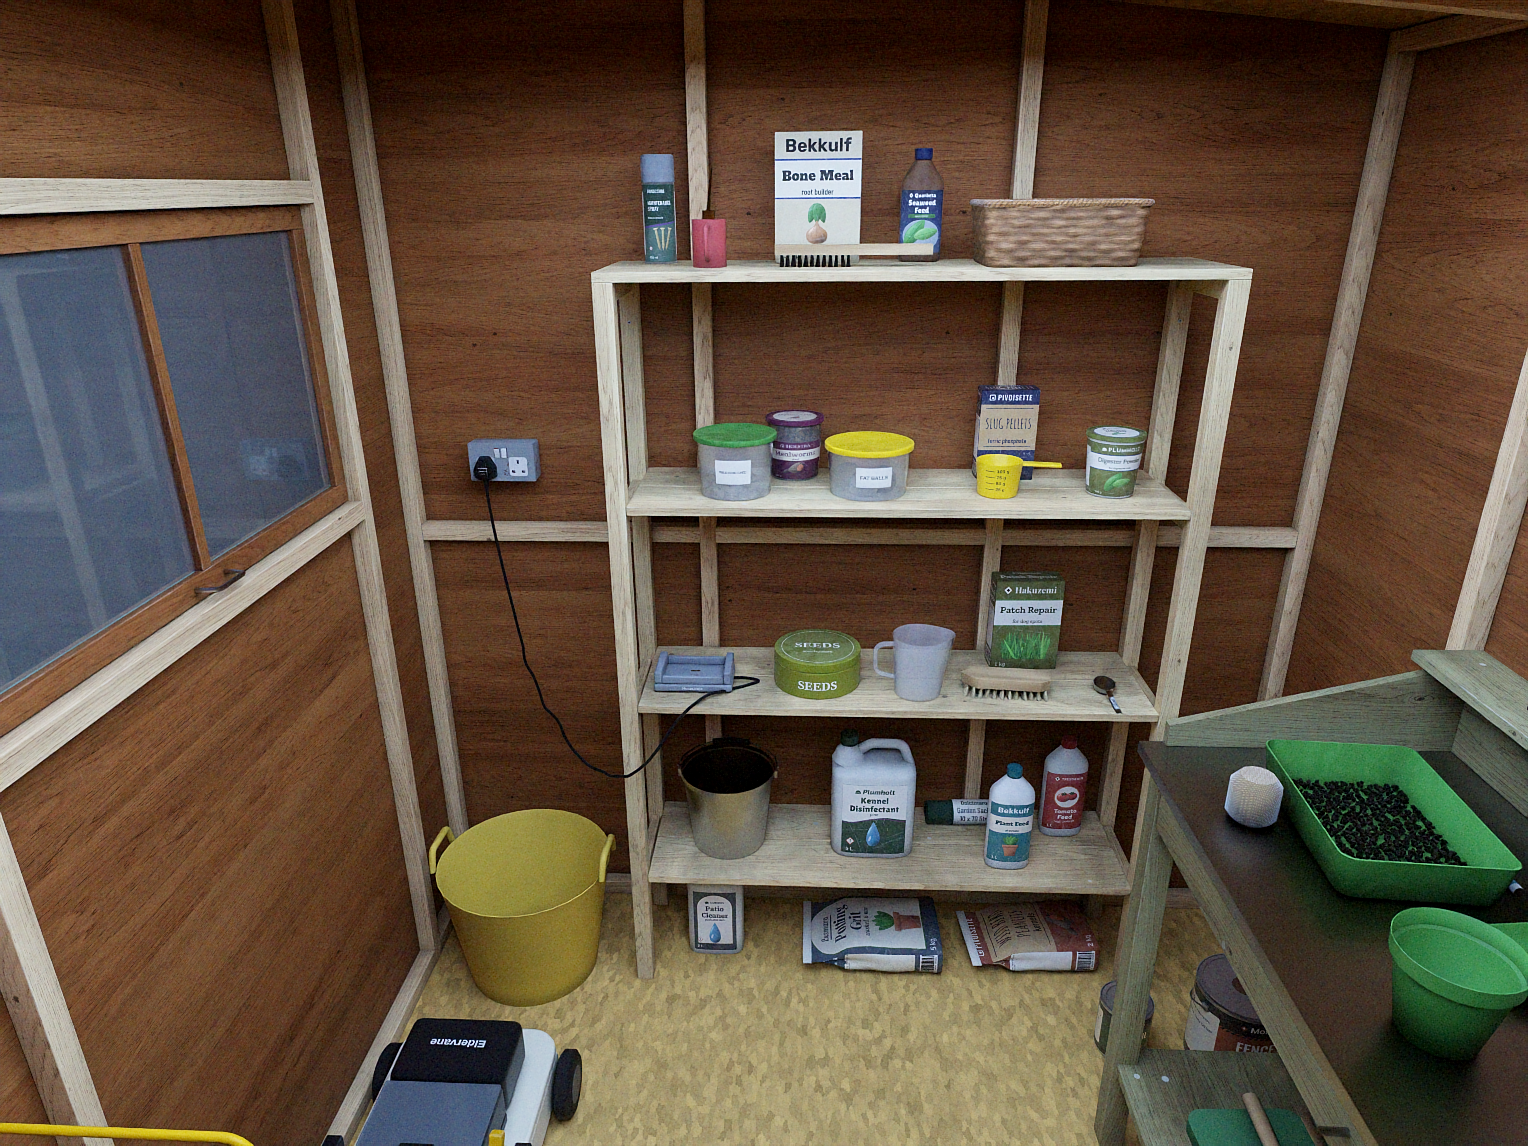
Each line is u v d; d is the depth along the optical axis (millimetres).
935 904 2602
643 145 2005
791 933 2506
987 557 2250
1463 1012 1024
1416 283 1838
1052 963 2343
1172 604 1974
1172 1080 1825
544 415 2221
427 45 1959
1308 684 2216
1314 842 1369
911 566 2307
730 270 1787
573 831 2489
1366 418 1998
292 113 1731
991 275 1741
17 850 1172
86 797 1284
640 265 1922
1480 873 1257
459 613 2413
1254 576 2273
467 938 2222
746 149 1998
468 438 2250
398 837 2277
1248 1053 1880
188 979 1502
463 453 2263
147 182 1333
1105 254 1767
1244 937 1325
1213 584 2285
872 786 2233
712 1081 2094
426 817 2445
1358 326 2025
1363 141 1935
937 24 1899
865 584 2330
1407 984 1063
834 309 2104
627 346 2078
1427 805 1460
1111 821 2443
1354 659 2032
